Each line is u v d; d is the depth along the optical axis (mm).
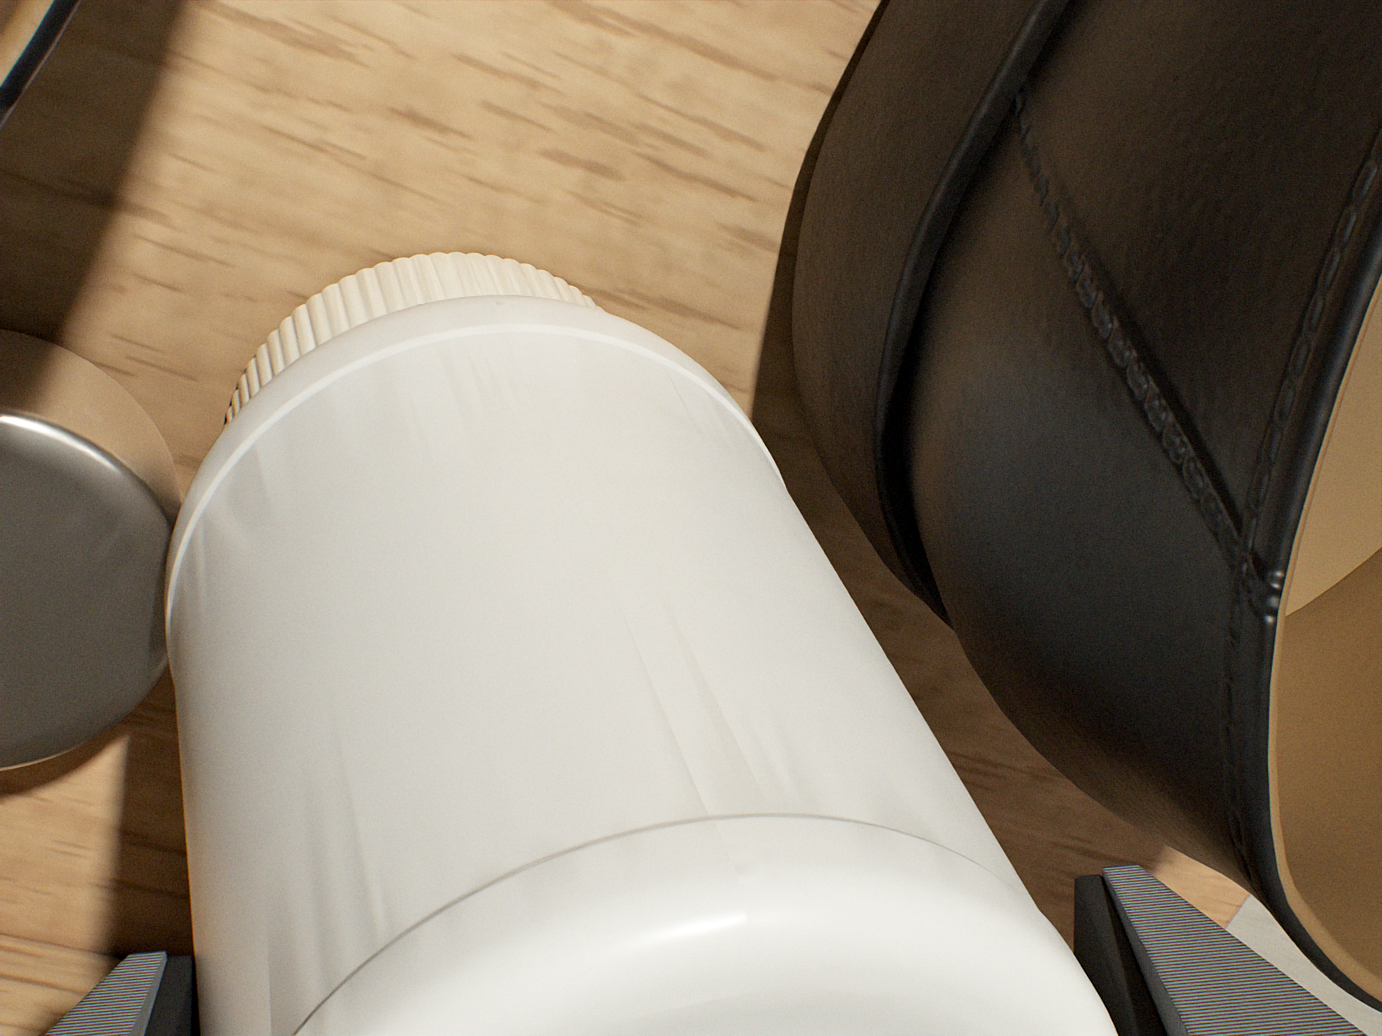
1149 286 150
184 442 198
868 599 230
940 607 198
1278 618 136
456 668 127
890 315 181
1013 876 126
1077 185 159
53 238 185
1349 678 197
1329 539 203
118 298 189
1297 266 137
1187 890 267
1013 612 164
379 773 122
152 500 179
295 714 133
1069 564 156
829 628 140
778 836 111
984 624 170
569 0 187
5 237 184
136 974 135
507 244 197
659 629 129
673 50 192
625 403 159
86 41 177
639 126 195
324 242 192
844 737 124
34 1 98
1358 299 132
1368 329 196
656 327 206
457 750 121
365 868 117
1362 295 132
